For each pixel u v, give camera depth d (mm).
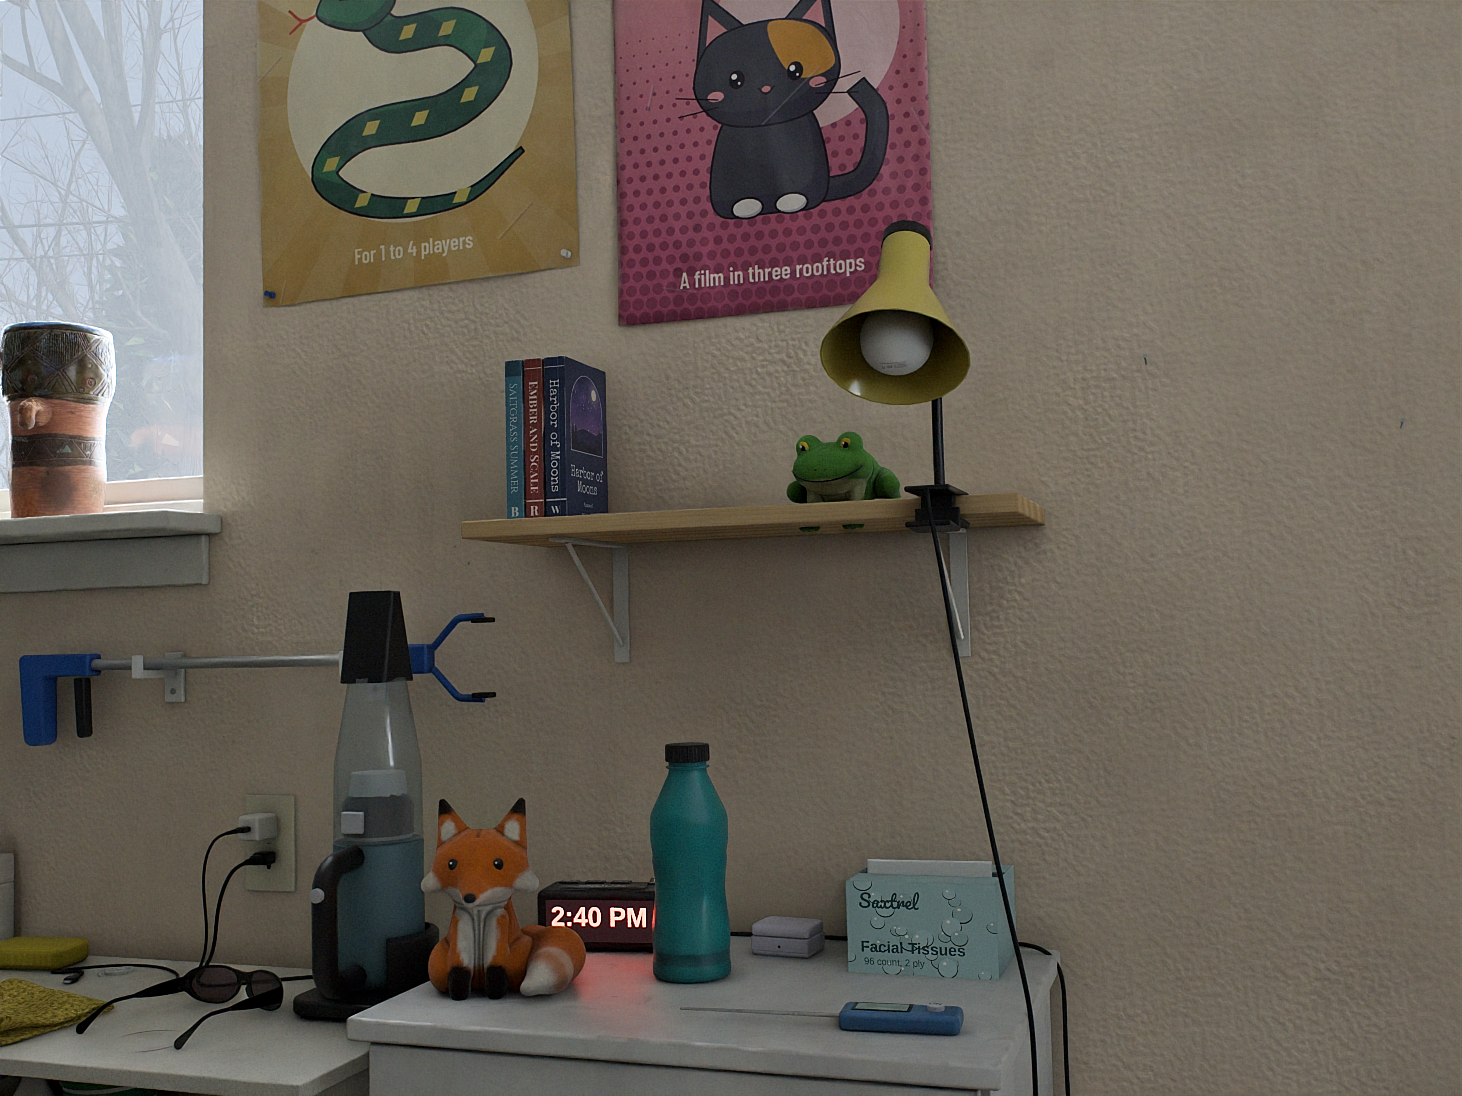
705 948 1342
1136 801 1445
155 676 1781
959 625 1489
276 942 1756
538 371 1539
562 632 1656
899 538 1536
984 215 1525
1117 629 1459
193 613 1820
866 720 1537
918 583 1527
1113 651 1460
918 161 1548
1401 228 1395
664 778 1607
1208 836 1421
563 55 1692
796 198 1591
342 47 1793
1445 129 1387
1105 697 1460
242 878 1776
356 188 1773
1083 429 1481
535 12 1707
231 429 1817
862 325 1172
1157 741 1441
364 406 1756
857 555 1550
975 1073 1078
